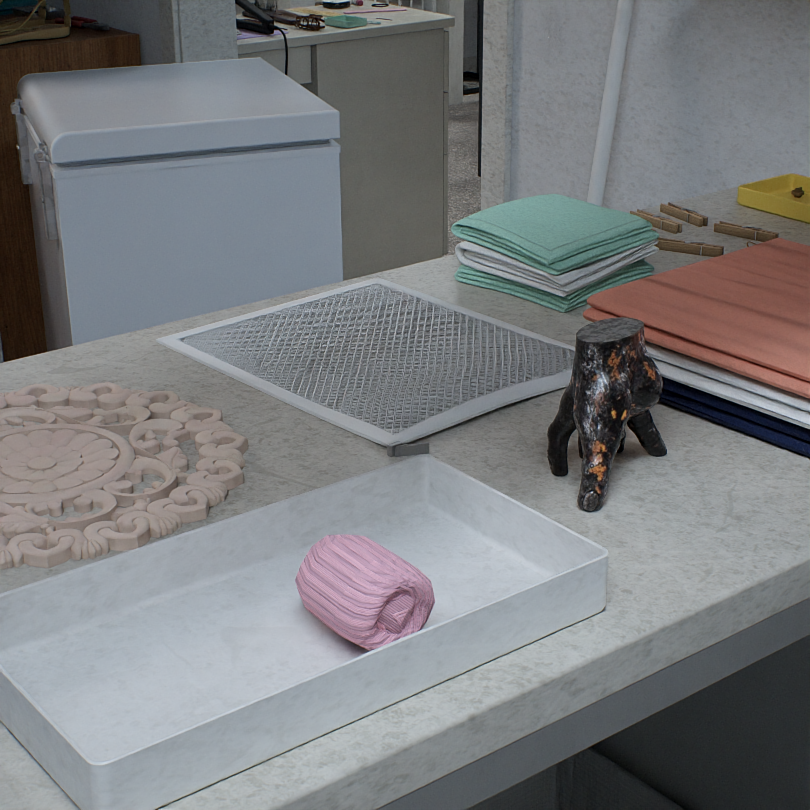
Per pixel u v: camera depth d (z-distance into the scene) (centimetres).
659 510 103.2
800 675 131.7
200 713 80.9
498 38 225.2
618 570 95.5
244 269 252.4
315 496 97.3
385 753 78.2
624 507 103.7
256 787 75.4
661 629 89.7
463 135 606.2
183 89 265.2
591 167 218.1
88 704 81.8
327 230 254.8
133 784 72.1
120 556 89.3
